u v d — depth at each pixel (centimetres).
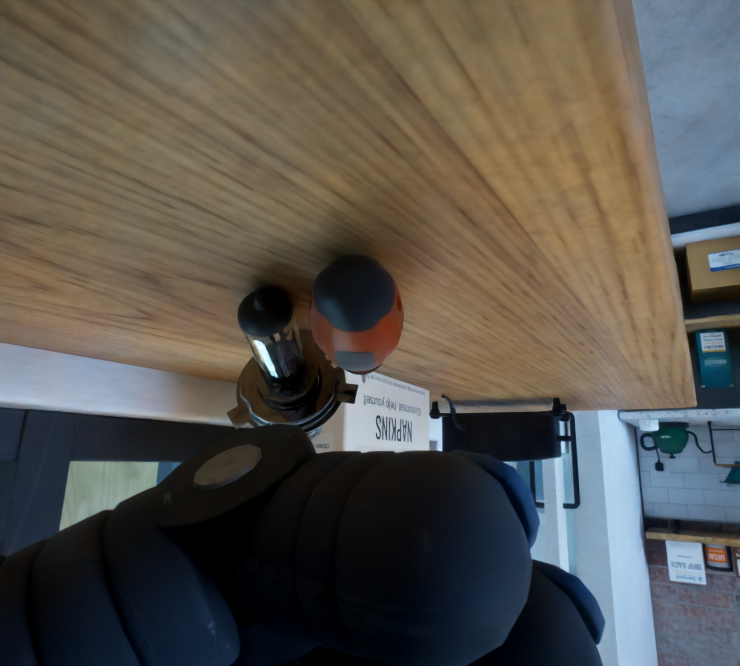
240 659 5.7
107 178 9.9
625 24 6.4
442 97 7.5
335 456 5.7
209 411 36.4
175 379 34.3
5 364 25.9
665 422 224.7
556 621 5.5
